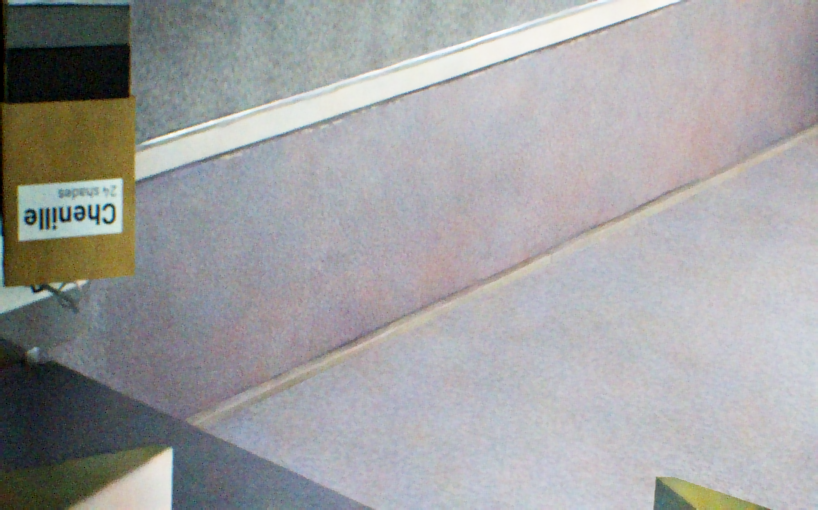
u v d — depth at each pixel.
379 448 3.155
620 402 3.381
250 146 3.144
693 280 3.871
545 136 3.802
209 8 3.037
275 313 3.268
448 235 3.613
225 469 2.250
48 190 2.274
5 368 2.383
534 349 3.528
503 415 3.296
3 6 2.199
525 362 3.478
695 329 3.672
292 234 3.260
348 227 3.374
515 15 3.688
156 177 2.990
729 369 3.538
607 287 3.799
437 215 3.573
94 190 2.298
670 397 3.417
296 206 3.253
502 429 3.252
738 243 4.061
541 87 3.755
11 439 2.262
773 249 4.052
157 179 2.988
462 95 3.558
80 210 2.297
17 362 2.396
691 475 3.181
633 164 4.087
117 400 2.366
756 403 3.430
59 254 2.300
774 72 4.503
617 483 3.134
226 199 3.115
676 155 4.223
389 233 3.470
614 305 3.729
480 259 3.712
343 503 2.210
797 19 4.538
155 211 2.995
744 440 3.305
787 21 4.501
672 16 4.089
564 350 3.537
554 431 3.265
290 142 3.208
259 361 3.261
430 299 3.610
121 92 2.280
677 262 3.941
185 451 2.276
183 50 3.002
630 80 4.009
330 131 3.283
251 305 3.215
